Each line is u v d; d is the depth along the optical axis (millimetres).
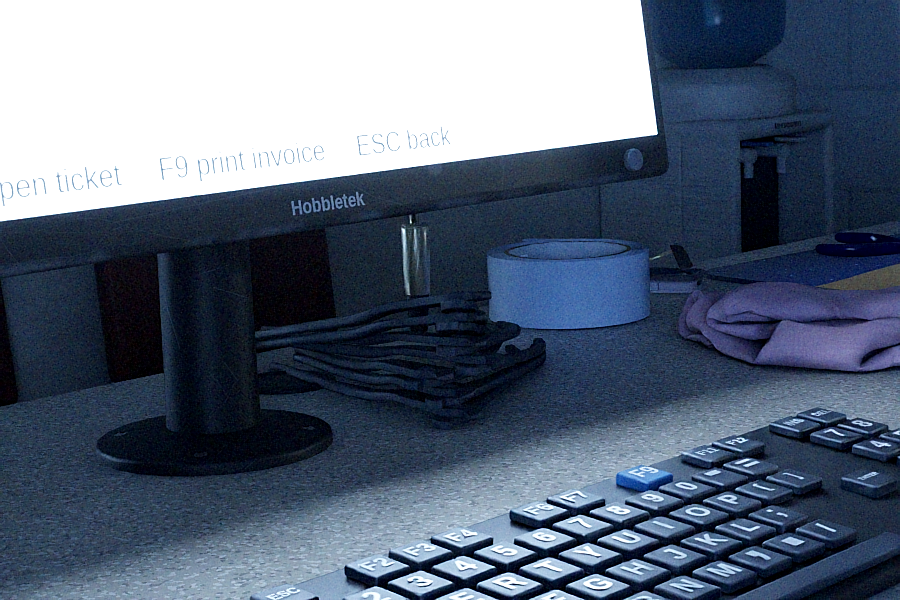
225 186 850
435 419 1002
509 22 977
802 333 1106
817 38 3901
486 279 3473
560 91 1001
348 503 865
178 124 834
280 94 873
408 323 1021
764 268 1459
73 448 989
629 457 927
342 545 802
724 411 1015
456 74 950
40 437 1017
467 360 1018
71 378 2874
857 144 3869
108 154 809
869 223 3875
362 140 906
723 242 3456
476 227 3443
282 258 3031
